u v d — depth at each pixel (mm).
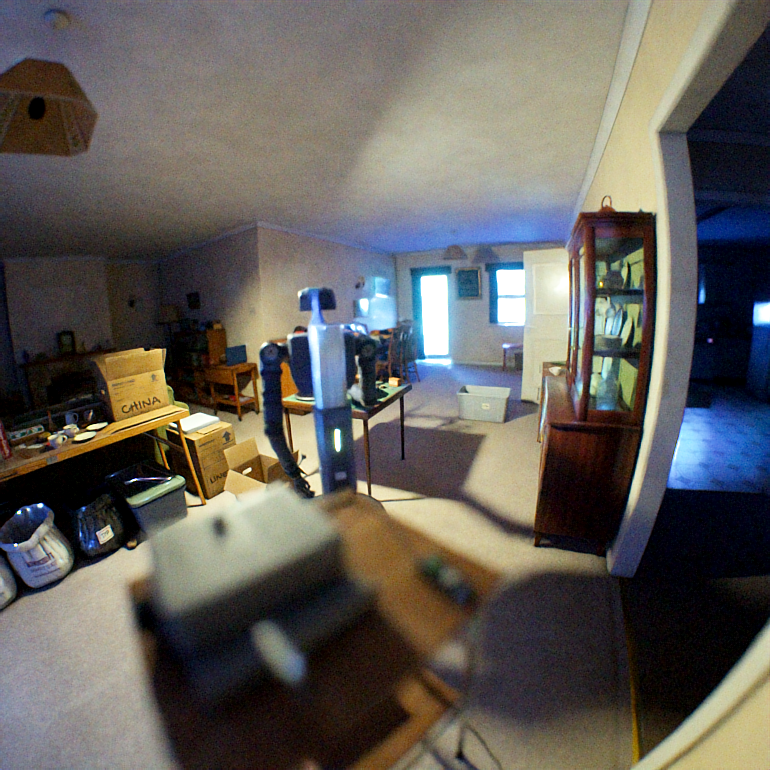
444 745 644
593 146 1730
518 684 818
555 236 4824
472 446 2897
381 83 1276
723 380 3913
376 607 389
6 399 2848
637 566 1151
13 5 341
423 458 2736
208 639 285
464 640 1049
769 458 1734
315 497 1770
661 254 959
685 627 812
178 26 724
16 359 2916
